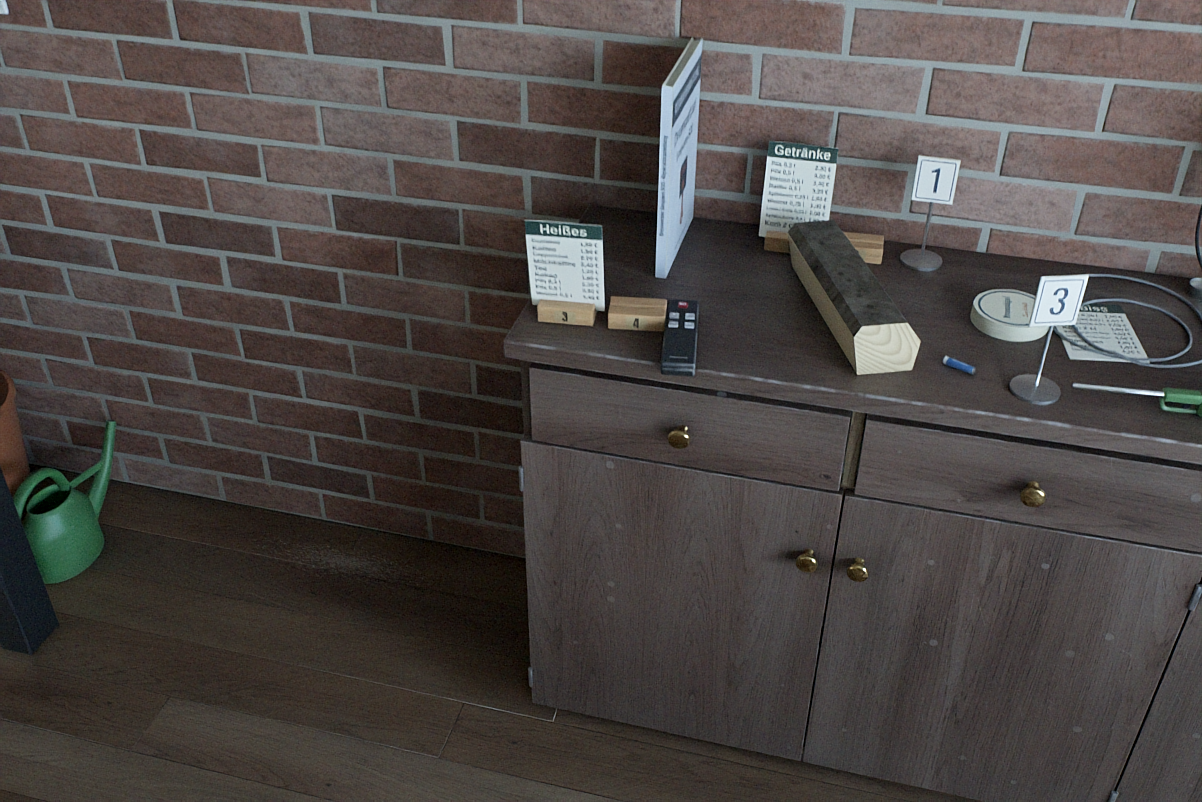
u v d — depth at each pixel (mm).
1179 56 1619
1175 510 1522
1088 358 1598
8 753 2104
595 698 2039
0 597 2204
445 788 2045
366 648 2308
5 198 2332
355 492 2541
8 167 2284
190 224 2245
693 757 2099
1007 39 1668
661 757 2099
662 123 1639
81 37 2074
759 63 1782
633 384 1639
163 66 2060
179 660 2282
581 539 1833
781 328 1663
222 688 2226
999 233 1830
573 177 1974
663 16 1779
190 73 2054
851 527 1679
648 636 1916
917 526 1647
